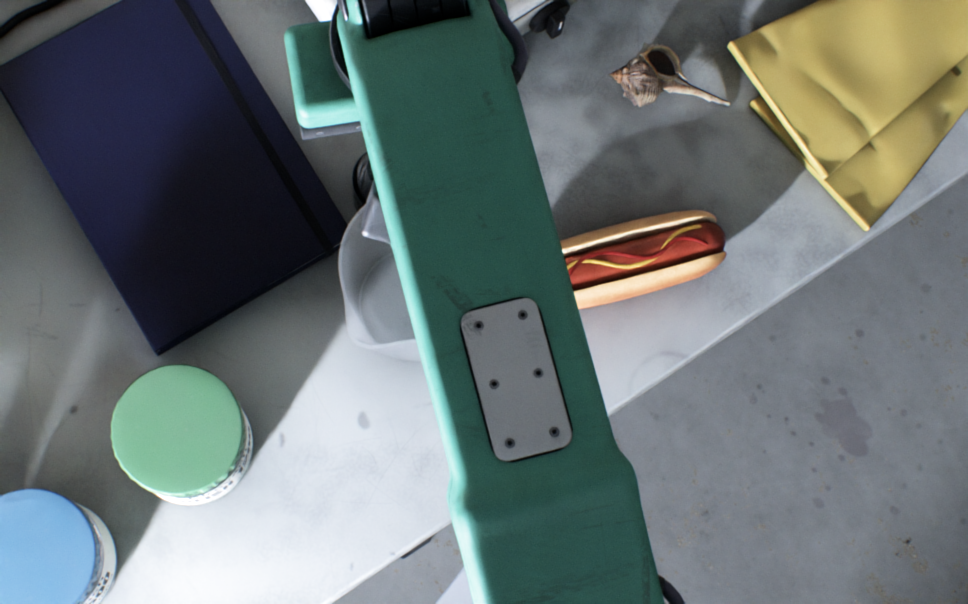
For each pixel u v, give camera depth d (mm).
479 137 748
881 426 2080
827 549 2050
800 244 1186
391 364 1158
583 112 1196
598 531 721
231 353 1155
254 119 1166
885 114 1189
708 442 2067
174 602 1124
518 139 749
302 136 912
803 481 2064
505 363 729
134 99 1166
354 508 1140
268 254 1150
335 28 849
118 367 1150
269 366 1155
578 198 1185
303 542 1134
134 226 1149
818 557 2048
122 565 1126
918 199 1195
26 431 1140
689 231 1154
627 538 723
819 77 1192
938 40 1202
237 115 1167
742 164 1194
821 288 2108
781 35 1197
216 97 1168
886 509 2062
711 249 1153
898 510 2062
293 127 1186
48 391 1145
